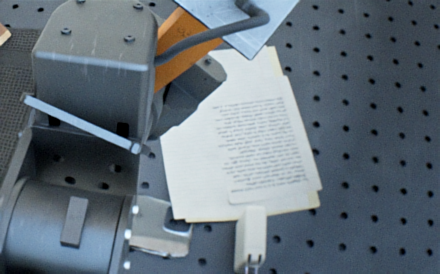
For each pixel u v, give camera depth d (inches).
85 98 10.91
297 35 36.22
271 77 34.32
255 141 31.63
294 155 30.71
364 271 25.65
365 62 34.17
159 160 31.68
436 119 30.68
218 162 31.10
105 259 9.51
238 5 10.74
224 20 11.22
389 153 29.86
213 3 11.18
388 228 26.93
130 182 11.76
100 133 10.88
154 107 13.71
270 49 35.62
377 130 30.96
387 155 29.80
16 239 9.89
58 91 10.99
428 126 30.49
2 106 35.03
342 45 35.26
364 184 28.91
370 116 31.64
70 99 11.02
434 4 36.49
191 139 32.25
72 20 11.60
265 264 26.95
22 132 11.89
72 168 11.97
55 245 9.74
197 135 32.38
